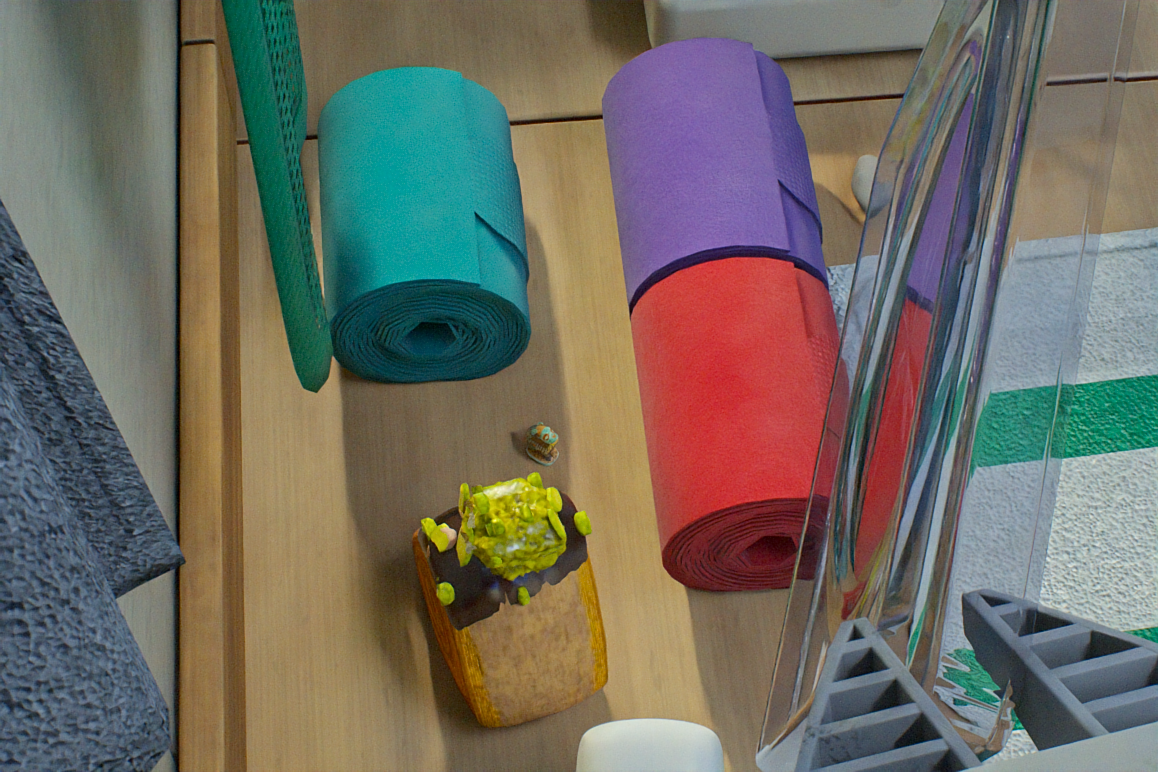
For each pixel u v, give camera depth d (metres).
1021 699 0.351
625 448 0.900
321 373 0.732
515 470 0.894
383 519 0.881
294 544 0.874
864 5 0.972
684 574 0.843
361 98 0.906
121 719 0.238
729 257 0.865
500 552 0.771
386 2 1.032
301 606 0.859
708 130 0.891
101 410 0.267
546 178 0.976
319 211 0.965
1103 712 0.329
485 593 0.779
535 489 0.784
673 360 0.846
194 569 0.789
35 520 0.198
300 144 0.725
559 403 0.911
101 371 0.664
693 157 0.886
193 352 0.840
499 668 0.796
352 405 0.910
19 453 0.191
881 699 0.349
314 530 0.878
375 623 0.856
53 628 0.210
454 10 1.029
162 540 0.313
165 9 0.901
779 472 0.804
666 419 0.839
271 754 0.825
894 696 0.349
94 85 0.694
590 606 0.799
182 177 0.887
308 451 0.898
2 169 0.536
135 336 0.742
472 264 0.859
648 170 0.895
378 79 0.907
